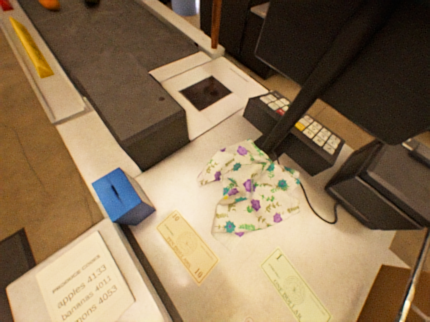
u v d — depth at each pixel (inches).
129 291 9.82
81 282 9.80
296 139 16.50
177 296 11.98
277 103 19.71
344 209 16.34
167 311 10.26
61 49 24.66
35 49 22.98
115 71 15.54
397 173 12.44
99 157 16.74
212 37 25.15
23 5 29.85
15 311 9.14
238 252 13.70
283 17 10.77
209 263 13.10
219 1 21.22
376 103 9.59
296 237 14.67
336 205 15.83
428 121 8.40
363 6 7.05
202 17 84.55
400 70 8.15
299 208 15.65
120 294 9.69
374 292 16.36
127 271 10.44
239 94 23.30
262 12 61.34
